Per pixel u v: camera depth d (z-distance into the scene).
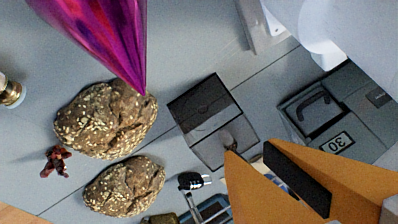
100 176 0.545
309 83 0.615
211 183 0.703
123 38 0.268
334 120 0.599
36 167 0.489
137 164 0.549
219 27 0.457
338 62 0.539
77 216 0.599
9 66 0.379
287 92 0.607
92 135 0.442
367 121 0.545
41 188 0.520
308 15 0.369
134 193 0.555
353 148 0.533
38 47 0.378
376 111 0.548
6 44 0.362
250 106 0.591
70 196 0.557
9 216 1.746
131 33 0.273
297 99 0.607
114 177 0.539
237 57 0.505
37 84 0.406
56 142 0.474
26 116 0.428
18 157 0.465
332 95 0.591
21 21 0.353
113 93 0.435
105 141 0.447
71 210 0.581
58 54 0.392
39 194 0.526
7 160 0.461
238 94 0.559
